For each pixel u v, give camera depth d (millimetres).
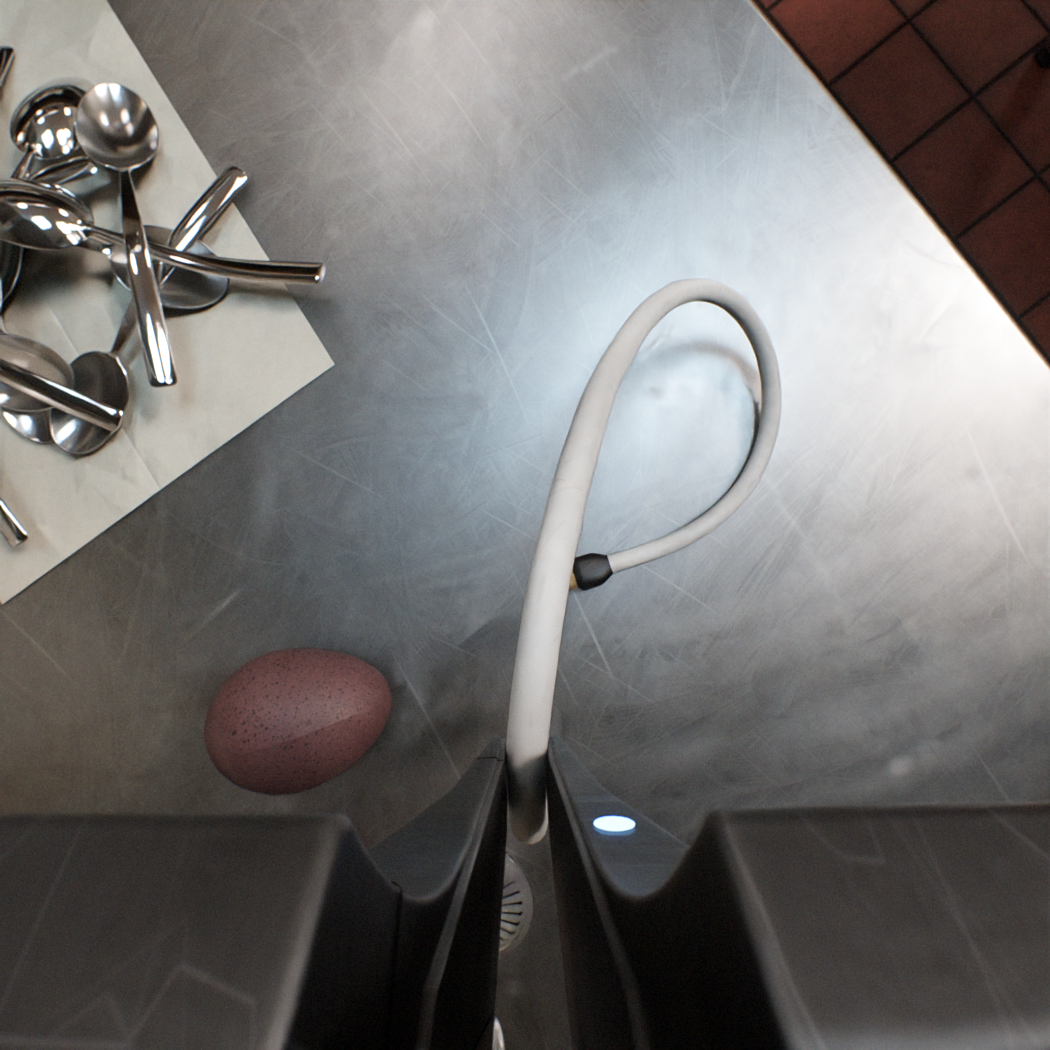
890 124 1058
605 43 286
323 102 301
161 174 311
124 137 308
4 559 328
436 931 56
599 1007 66
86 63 313
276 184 305
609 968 58
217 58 307
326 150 302
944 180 1052
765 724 289
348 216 302
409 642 306
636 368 290
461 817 88
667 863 70
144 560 320
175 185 310
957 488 276
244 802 319
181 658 320
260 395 309
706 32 281
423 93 296
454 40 293
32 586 328
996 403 273
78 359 306
